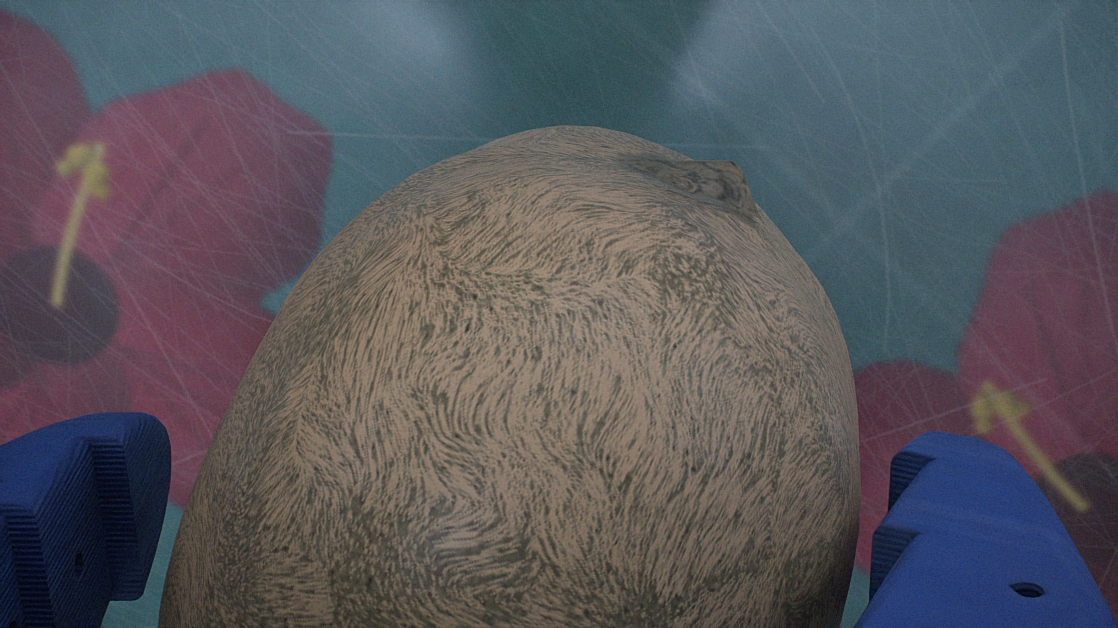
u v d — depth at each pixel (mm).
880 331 207
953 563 89
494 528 83
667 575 85
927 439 105
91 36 199
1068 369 207
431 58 198
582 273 87
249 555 89
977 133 198
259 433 92
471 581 83
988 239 202
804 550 90
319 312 92
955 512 94
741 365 88
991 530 92
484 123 200
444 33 197
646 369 85
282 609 87
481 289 87
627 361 85
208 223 206
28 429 217
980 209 201
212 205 205
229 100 201
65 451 104
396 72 198
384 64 198
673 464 85
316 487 86
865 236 203
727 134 199
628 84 198
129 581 110
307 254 207
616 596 84
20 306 211
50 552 99
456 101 199
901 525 92
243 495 90
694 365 86
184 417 215
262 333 211
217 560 92
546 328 85
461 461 84
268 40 198
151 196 205
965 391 209
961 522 93
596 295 86
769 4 194
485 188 93
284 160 203
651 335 86
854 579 218
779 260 100
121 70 200
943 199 201
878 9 193
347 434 86
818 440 91
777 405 89
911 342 207
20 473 100
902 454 102
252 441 92
